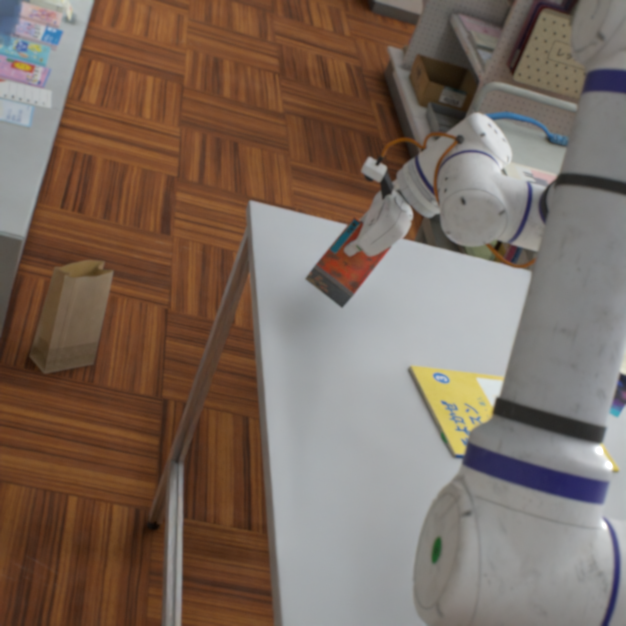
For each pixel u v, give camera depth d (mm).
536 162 3068
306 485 1651
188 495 2881
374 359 1989
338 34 6368
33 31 3988
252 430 3181
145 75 5030
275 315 2008
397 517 1655
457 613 1218
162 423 3084
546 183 2945
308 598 1466
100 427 2991
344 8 6819
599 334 1237
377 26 6725
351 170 4874
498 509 1225
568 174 1267
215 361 2500
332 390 1871
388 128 5416
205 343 3461
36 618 2419
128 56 5150
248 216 2310
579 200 1250
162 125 4655
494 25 5635
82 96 4646
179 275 3737
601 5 1260
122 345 3320
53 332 3048
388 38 6597
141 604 2540
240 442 3121
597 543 1247
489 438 1249
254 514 2899
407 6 6923
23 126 3413
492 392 2004
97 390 3114
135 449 2962
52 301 3041
